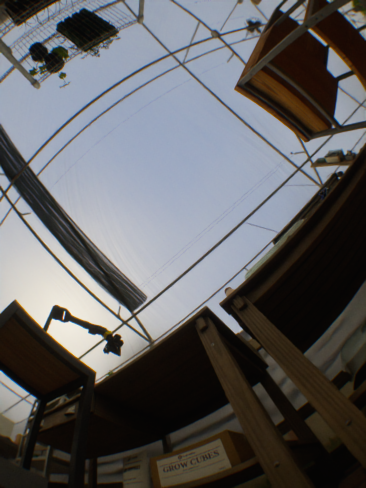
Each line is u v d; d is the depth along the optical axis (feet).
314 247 2.569
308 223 2.447
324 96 2.140
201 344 2.707
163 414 3.022
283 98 2.241
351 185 2.340
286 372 1.257
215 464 1.146
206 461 1.220
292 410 2.048
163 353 2.611
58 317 3.382
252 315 2.045
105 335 3.460
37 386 2.133
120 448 2.536
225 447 1.303
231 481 1.006
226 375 1.621
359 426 0.498
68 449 2.358
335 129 2.135
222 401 3.034
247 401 1.255
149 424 2.740
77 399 2.552
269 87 2.158
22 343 1.941
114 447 2.497
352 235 2.762
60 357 1.981
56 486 0.949
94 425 2.200
